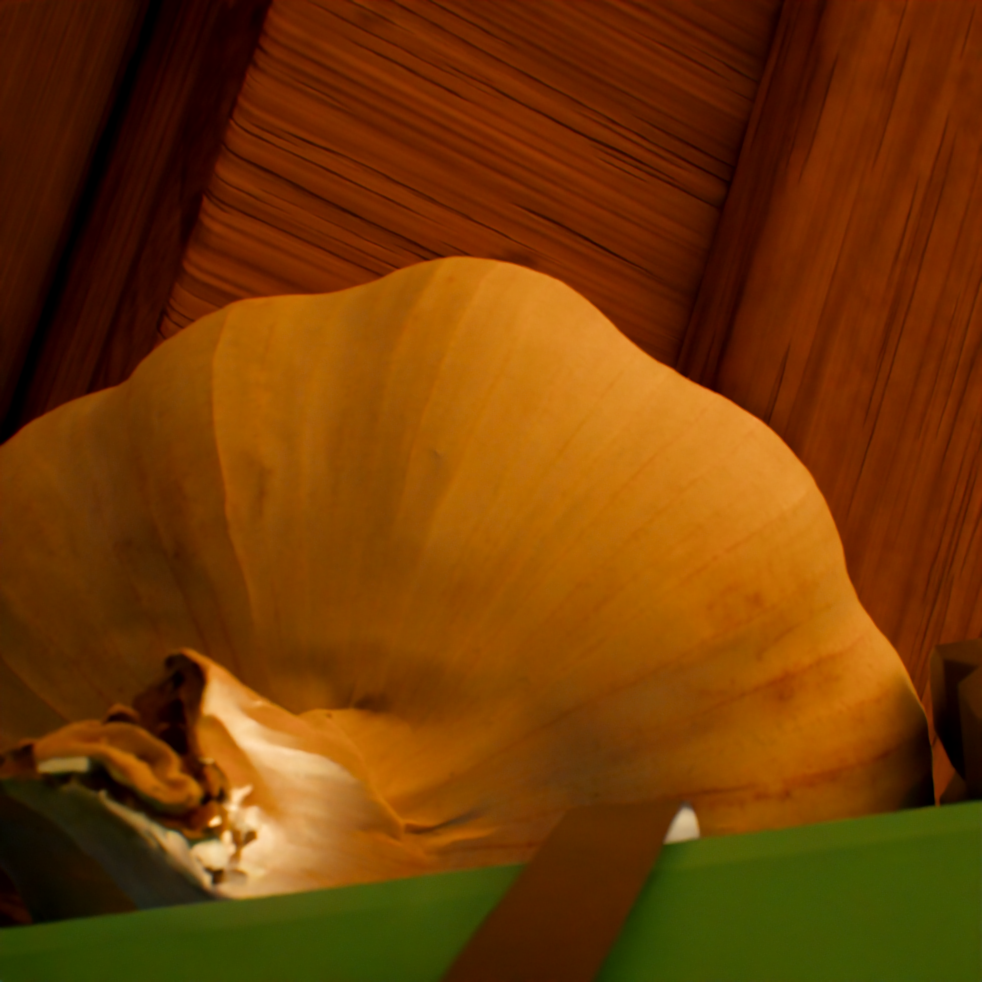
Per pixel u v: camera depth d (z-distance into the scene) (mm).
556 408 132
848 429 193
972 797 133
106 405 142
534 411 131
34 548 137
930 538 197
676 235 198
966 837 88
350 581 128
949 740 139
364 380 132
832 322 192
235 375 134
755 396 189
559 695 126
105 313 206
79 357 208
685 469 132
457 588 127
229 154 179
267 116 181
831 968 80
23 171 217
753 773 131
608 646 126
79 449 139
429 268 139
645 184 196
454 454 129
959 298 198
